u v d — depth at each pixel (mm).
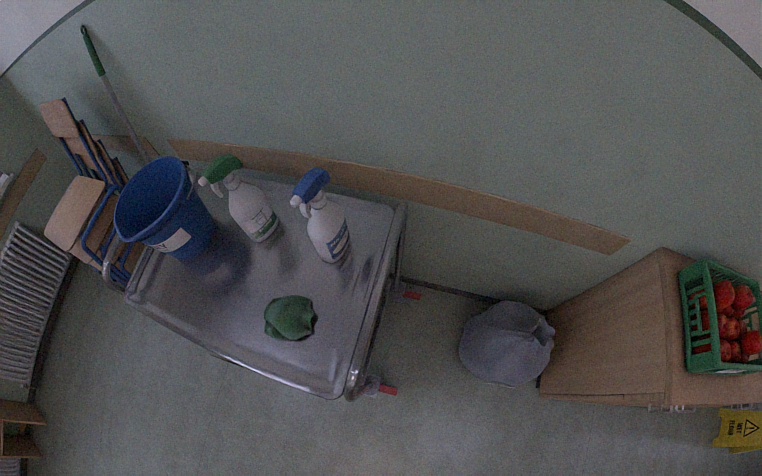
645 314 655
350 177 807
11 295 852
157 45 463
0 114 572
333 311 632
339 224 588
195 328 601
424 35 396
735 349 413
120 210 514
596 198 597
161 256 680
